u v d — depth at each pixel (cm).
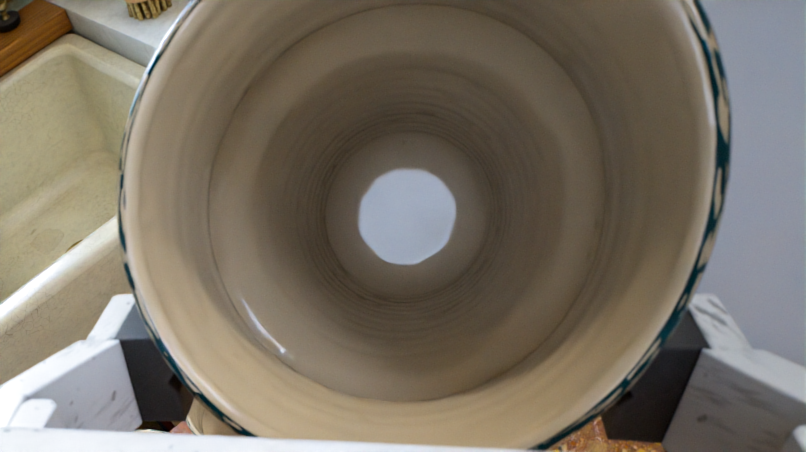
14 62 93.5
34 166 105.2
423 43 10.6
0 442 7.9
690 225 7.0
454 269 16.9
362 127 14.6
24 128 99.8
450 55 10.6
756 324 41.9
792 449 6.5
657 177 7.5
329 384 12.8
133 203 9.4
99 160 109.5
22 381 10.2
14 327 68.9
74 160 108.7
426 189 16.8
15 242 107.4
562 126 10.1
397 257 17.7
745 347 7.8
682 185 7.1
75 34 94.8
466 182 16.2
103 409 11.1
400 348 13.3
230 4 8.3
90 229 103.5
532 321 11.2
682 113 6.8
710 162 6.7
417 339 13.5
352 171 17.1
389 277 17.8
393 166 16.9
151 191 9.7
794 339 40.4
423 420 10.2
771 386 7.2
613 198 8.9
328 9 9.3
